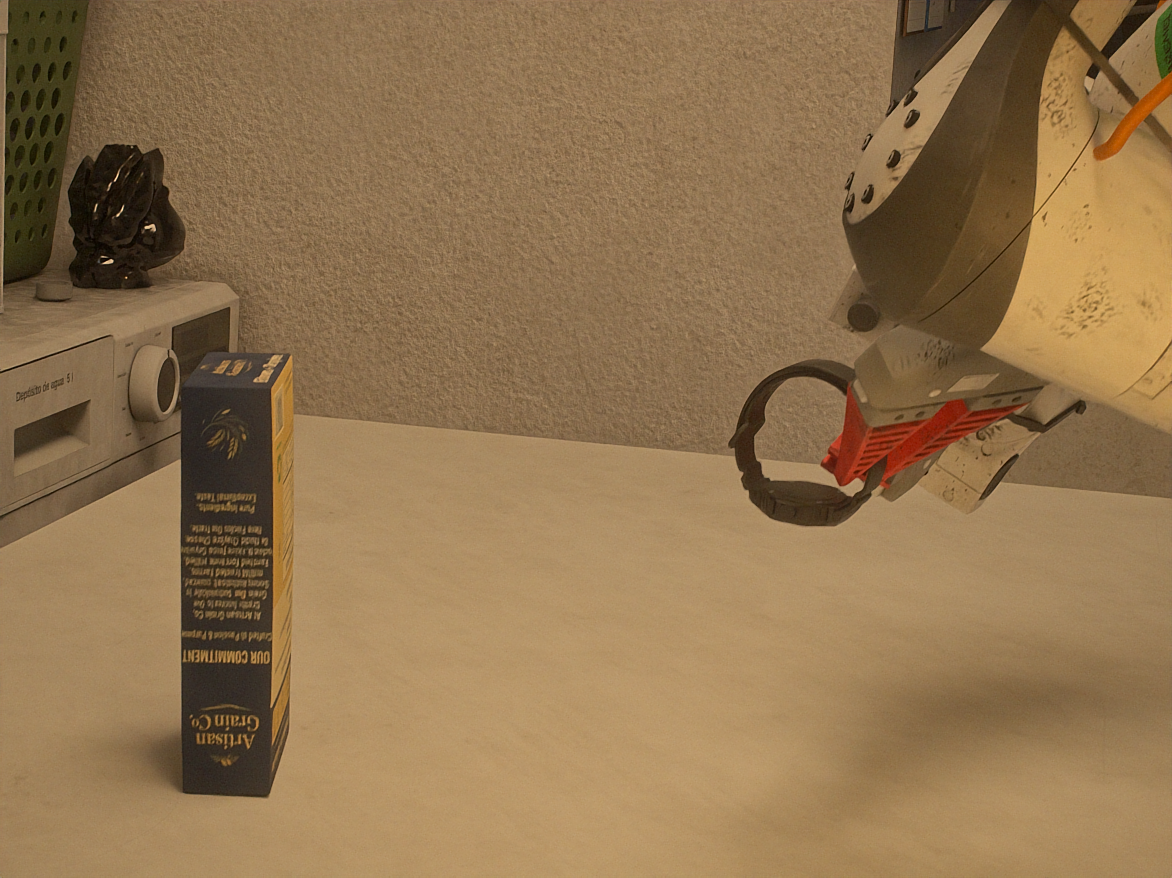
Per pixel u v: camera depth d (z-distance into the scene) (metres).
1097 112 0.874
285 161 2.605
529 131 2.544
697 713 1.439
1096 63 0.853
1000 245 0.849
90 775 1.275
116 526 1.810
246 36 2.590
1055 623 1.686
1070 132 0.855
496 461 2.117
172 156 2.630
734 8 2.478
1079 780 1.357
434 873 1.167
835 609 1.690
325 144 2.592
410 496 1.963
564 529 1.880
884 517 1.985
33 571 1.671
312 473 2.027
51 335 2.212
